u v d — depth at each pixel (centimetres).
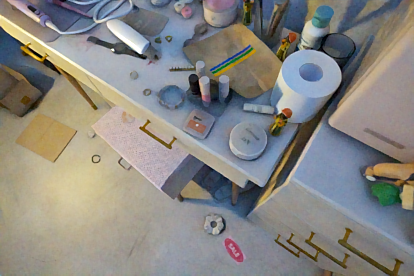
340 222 43.1
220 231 111.4
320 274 102.5
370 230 38.5
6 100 129.2
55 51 62.6
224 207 115.7
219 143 49.7
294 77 43.5
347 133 40.8
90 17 65.7
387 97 30.8
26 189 124.0
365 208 37.6
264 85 54.8
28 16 65.0
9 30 80.4
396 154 38.0
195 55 58.7
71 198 121.0
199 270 105.3
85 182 124.1
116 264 107.8
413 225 36.3
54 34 64.5
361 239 43.7
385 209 37.4
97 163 128.1
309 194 41.4
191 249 108.9
